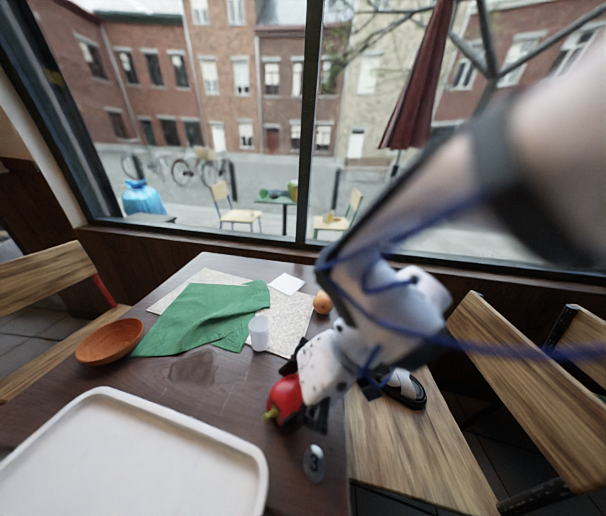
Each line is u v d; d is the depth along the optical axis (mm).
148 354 535
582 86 93
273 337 582
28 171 1063
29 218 1205
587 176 90
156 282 1268
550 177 98
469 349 176
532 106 107
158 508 323
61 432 400
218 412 430
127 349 503
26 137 1001
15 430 418
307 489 347
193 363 517
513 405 532
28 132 1006
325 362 354
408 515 824
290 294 742
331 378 333
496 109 121
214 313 649
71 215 1168
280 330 604
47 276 834
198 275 838
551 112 98
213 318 608
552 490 463
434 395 737
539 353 154
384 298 237
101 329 548
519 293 875
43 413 437
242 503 325
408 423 662
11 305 763
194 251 1104
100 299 1437
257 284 792
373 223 201
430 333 216
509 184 101
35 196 1127
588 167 89
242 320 630
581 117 90
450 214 120
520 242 111
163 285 782
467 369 1106
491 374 588
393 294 238
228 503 325
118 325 570
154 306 680
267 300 713
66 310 1615
